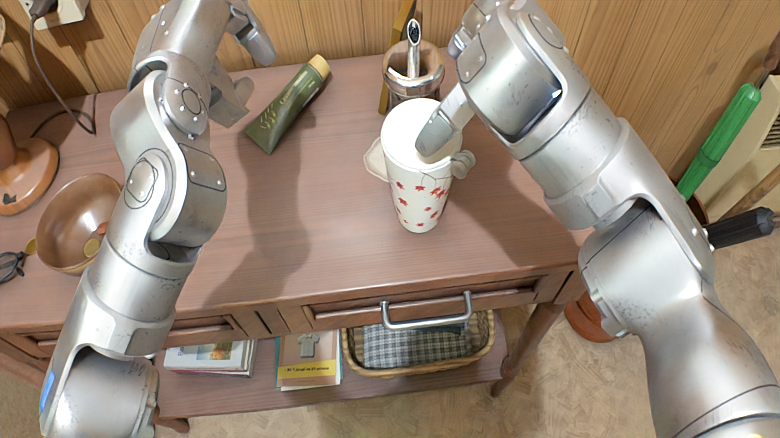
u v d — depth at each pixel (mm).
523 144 253
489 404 1216
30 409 754
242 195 593
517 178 593
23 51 632
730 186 994
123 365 279
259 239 560
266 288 528
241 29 413
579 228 262
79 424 246
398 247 549
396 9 675
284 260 545
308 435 1191
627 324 258
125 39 652
